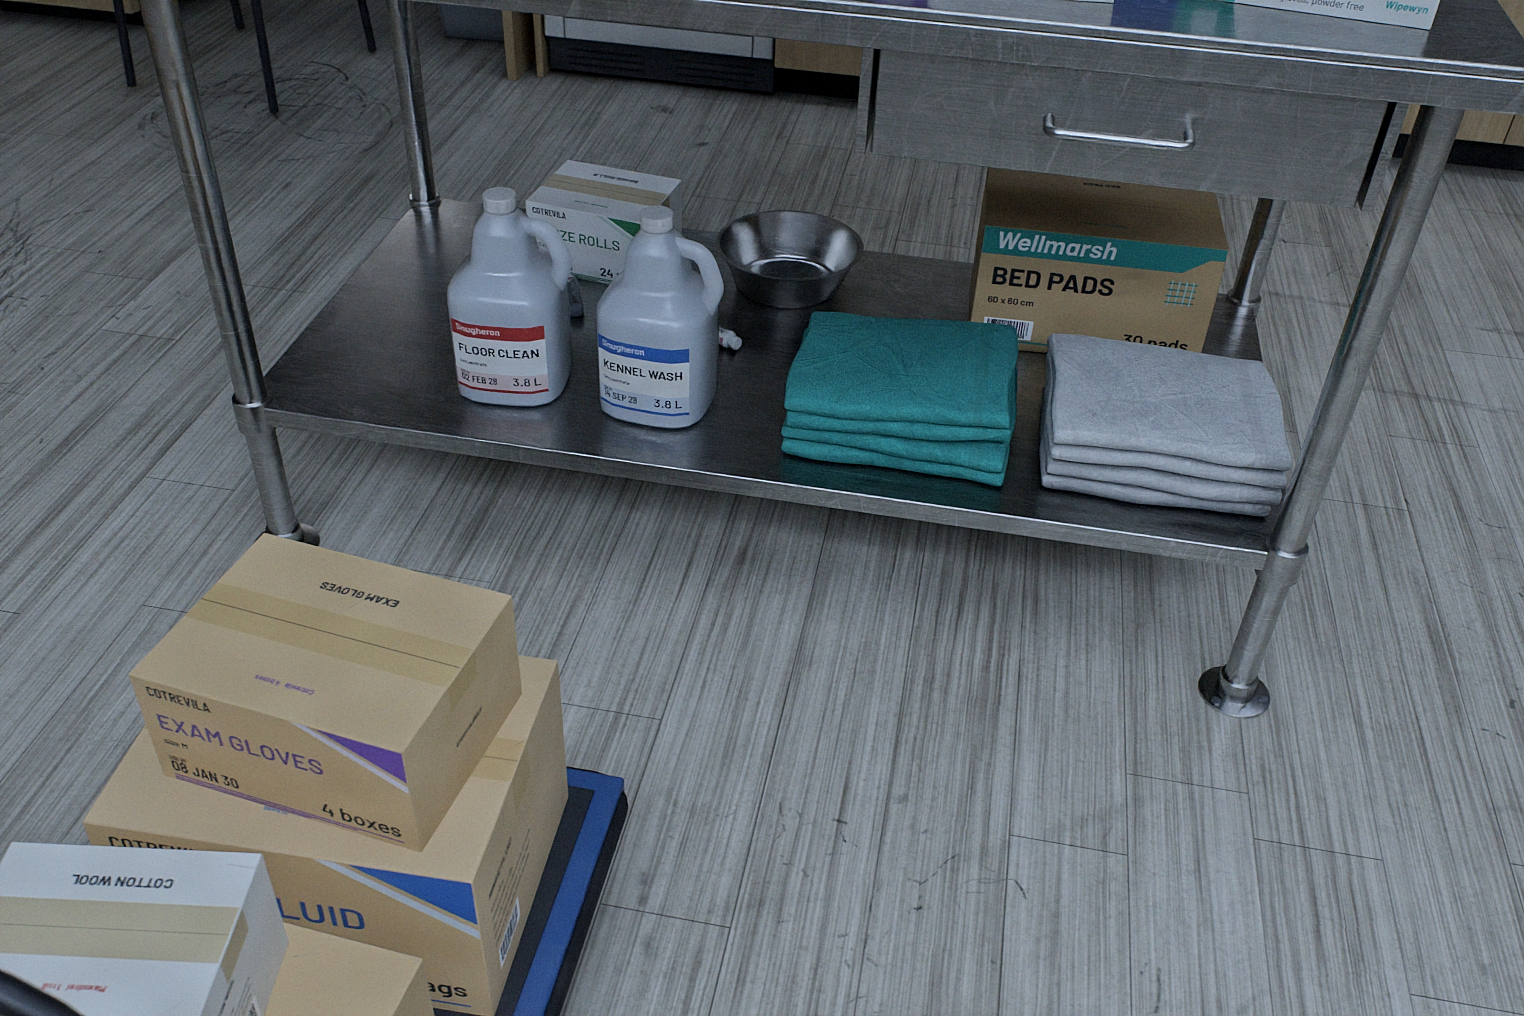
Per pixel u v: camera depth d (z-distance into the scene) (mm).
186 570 2002
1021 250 1961
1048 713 1840
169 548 2038
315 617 1221
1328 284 2792
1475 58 1285
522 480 2195
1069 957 1549
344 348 2002
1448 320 2696
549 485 2188
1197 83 1353
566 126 3267
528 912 1380
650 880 1610
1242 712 1848
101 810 1212
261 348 2469
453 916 1199
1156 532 1735
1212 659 1932
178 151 1647
